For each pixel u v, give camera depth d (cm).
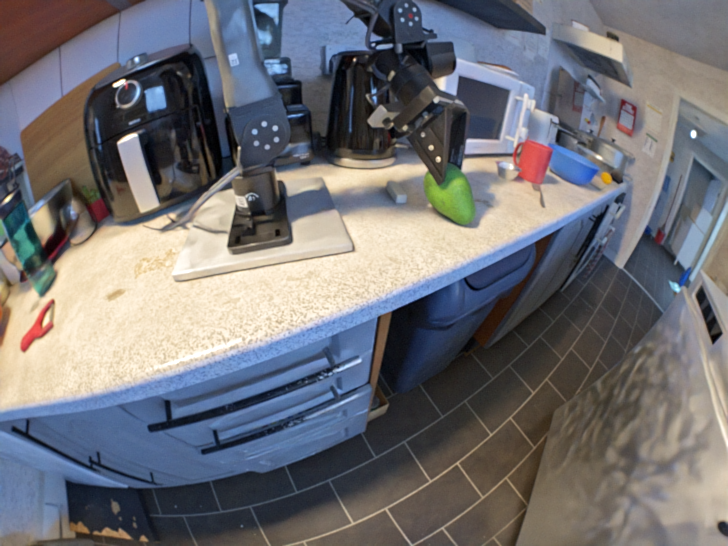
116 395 14.8
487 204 41.1
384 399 89.2
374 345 40.5
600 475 30.6
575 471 43.7
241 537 49.4
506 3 37.5
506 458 75.6
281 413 41.2
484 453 78.9
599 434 44.1
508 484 66.4
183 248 27.3
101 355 16.1
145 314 20.8
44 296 19.3
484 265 32.6
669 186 184.8
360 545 53.1
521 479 66.7
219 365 19.3
